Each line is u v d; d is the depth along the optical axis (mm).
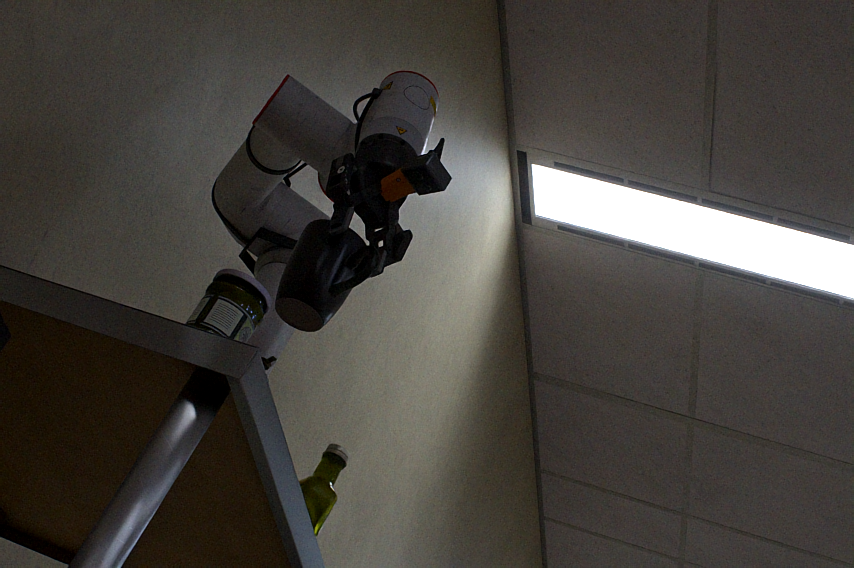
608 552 5229
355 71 2899
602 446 4743
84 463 1753
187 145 2384
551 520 5225
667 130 3601
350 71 2878
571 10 3447
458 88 3438
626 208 3881
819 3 3127
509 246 4108
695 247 3878
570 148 3794
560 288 4236
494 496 4629
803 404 4155
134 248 2314
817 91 3310
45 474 1834
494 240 3972
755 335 4024
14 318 1548
